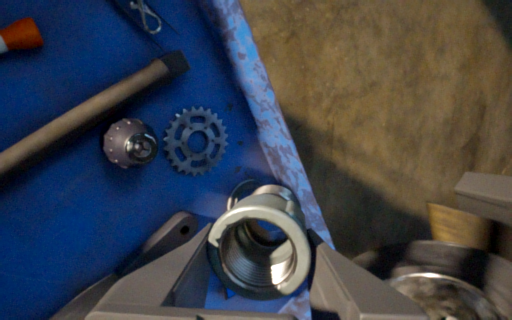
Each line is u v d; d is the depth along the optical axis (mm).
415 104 2049
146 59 314
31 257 290
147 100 321
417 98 2050
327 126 1660
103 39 291
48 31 267
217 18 328
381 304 105
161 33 317
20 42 244
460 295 1424
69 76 282
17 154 250
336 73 1627
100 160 308
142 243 342
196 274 139
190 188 363
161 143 336
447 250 1528
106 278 321
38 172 282
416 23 1913
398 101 1946
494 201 2317
